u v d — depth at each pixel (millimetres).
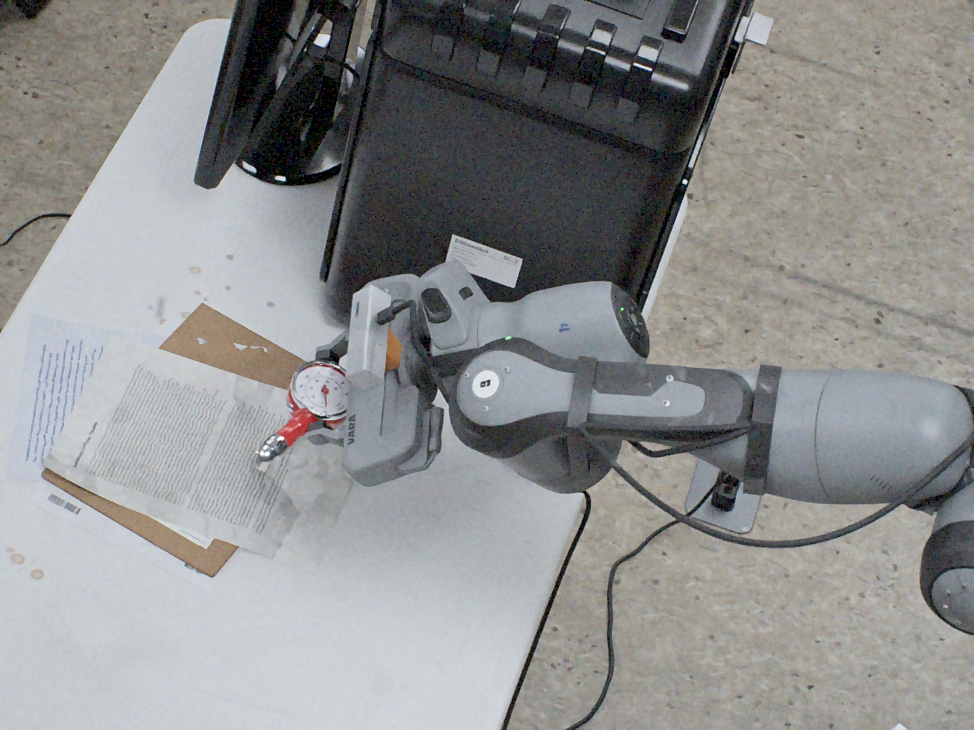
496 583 2453
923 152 3931
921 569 1864
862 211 3812
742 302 3634
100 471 2442
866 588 3331
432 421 2115
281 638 2361
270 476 2479
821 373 1923
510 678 2383
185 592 2374
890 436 1862
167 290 2618
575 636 3188
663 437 1914
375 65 2323
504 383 1955
